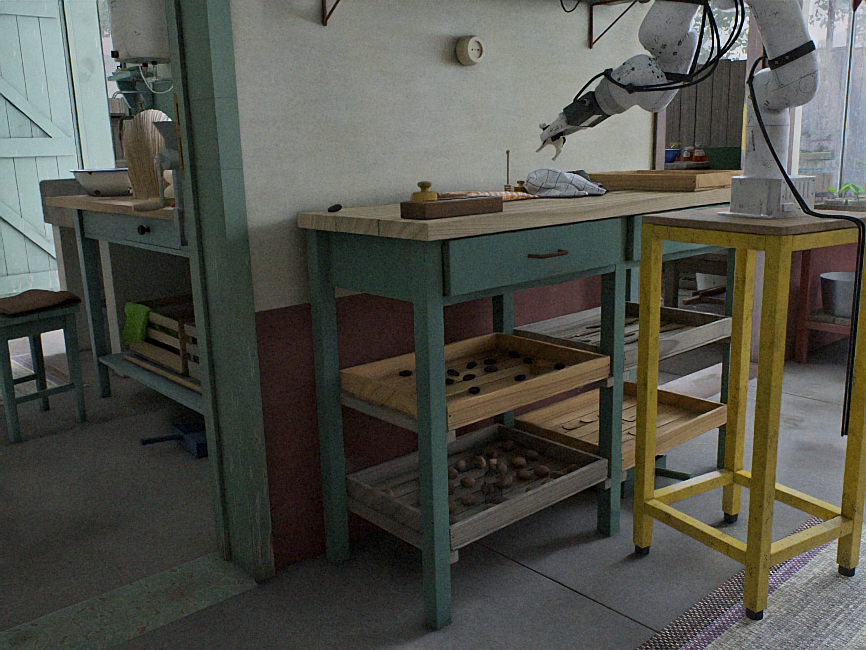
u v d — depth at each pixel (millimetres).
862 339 1605
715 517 2007
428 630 1576
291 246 1711
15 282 4570
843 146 3543
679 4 1471
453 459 2014
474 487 1846
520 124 2114
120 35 3360
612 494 1904
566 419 2279
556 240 1612
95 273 3040
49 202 2964
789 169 3106
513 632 1561
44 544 1970
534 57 2111
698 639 1514
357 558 1859
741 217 1568
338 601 1685
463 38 1923
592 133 2313
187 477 2349
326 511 1821
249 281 1645
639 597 1668
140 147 2623
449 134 1957
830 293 3272
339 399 1765
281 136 1657
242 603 1688
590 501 2116
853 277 3406
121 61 3445
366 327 1876
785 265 1415
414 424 1575
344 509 1821
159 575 1786
